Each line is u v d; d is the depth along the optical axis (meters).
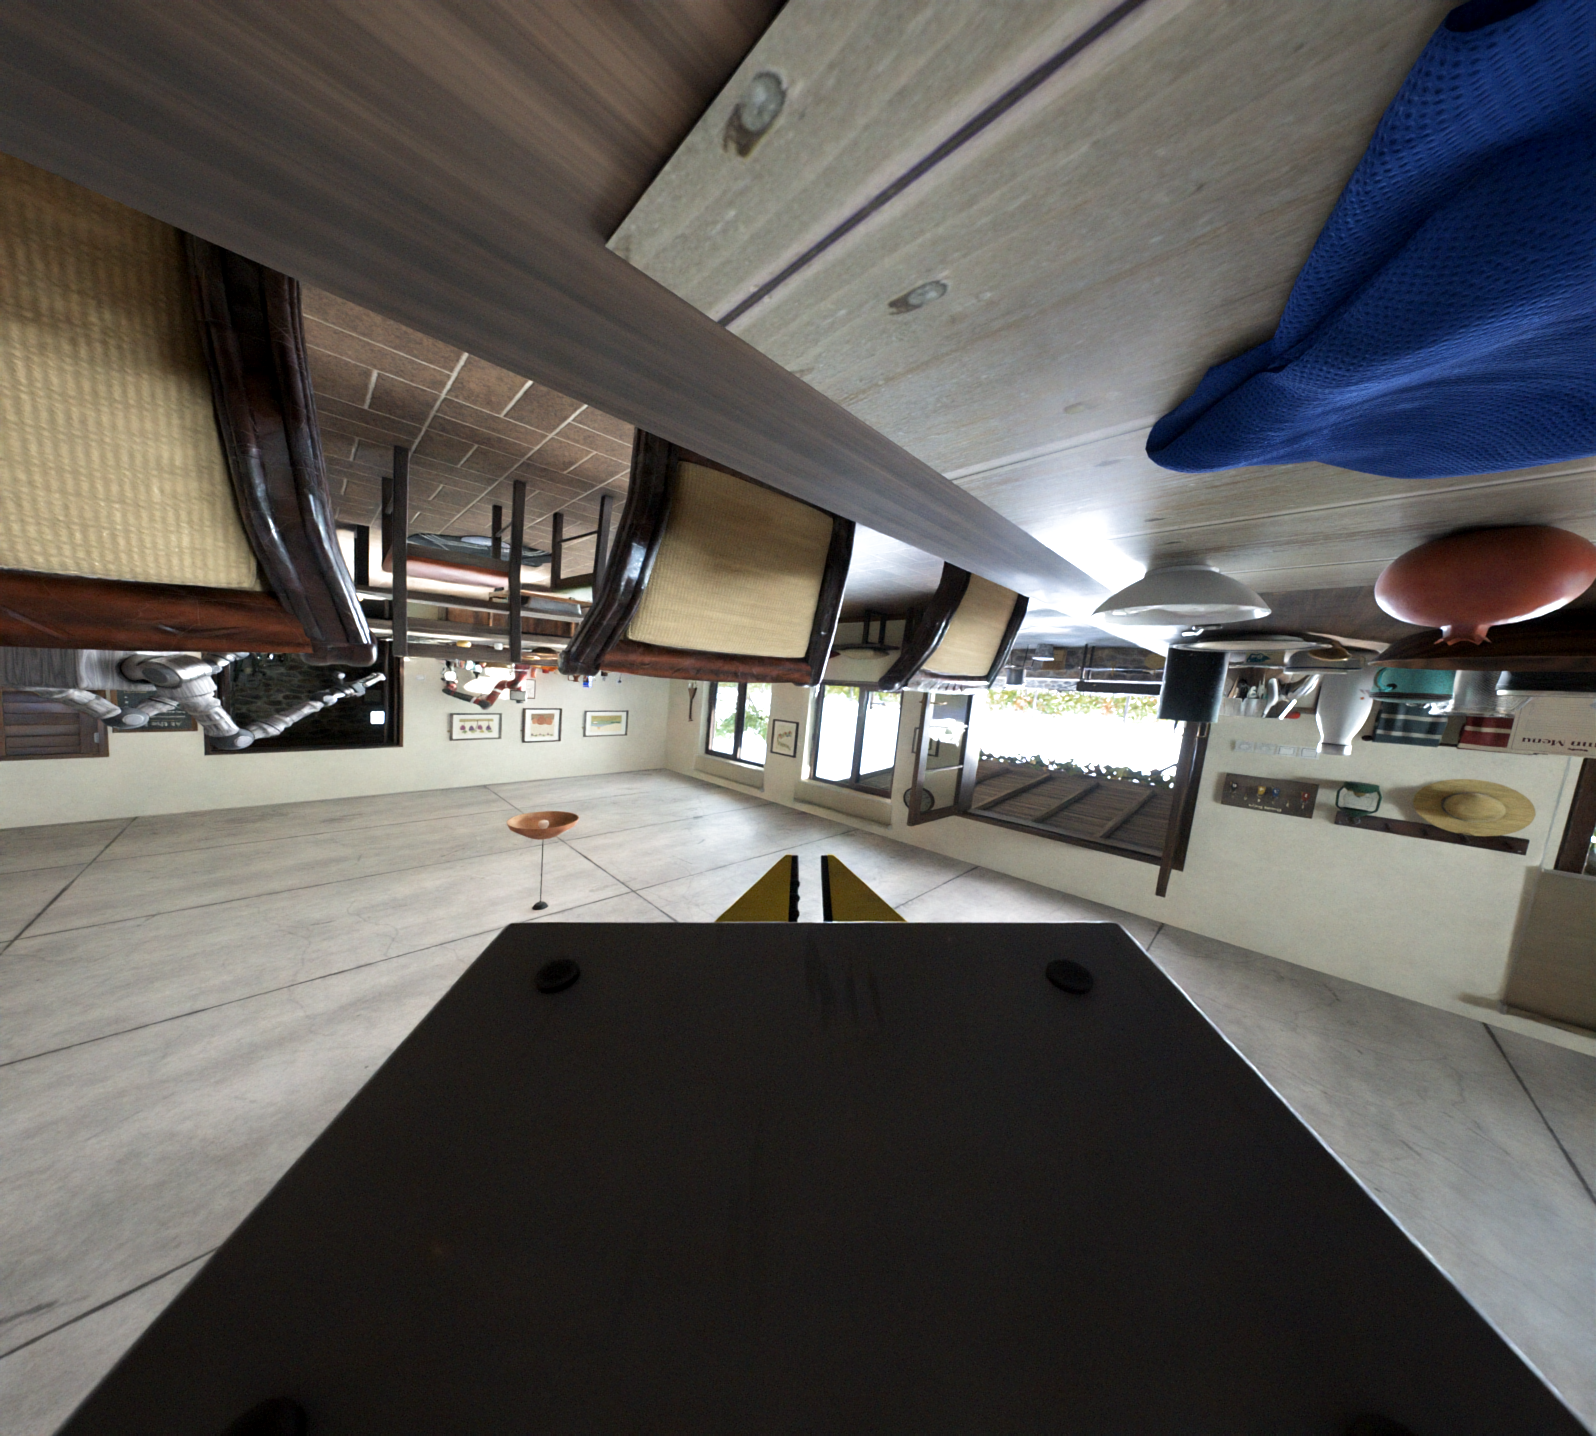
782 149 0.110
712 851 4.086
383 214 0.133
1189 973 2.640
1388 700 0.805
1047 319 0.156
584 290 0.156
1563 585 0.281
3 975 2.102
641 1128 0.053
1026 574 0.490
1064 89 0.096
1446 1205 1.460
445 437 1.535
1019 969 0.074
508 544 2.815
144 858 3.336
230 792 4.506
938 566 2.787
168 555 0.321
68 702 1.499
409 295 0.162
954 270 0.139
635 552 0.604
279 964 2.281
